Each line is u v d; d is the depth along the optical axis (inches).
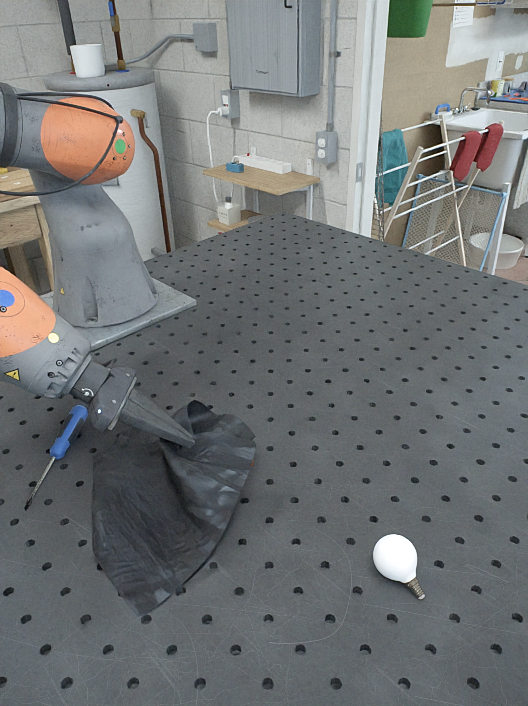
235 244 62.13
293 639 23.78
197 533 27.97
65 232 43.55
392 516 29.22
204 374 40.82
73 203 43.63
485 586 25.60
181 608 25.16
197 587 26.04
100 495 29.49
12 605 25.52
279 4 70.80
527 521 28.65
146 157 94.15
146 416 29.60
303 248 60.54
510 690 21.74
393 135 102.13
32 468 33.08
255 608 25.05
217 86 91.15
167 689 22.19
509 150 114.30
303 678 22.40
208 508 27.95
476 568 26.42
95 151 38.64
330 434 34.83
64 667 23.05
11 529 29.25
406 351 42.59
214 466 29.59
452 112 127.38
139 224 98.44
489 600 25.01
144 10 96.89
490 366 40.55
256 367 41.38
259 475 32.04
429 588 25.62
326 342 44.05
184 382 40.05
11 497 31.17
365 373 40.30
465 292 50.59
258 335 45.28
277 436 34.83
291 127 83.03
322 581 26.11
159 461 33.06
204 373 40.93
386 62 108.25
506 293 50.18
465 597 25.17
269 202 93.24
